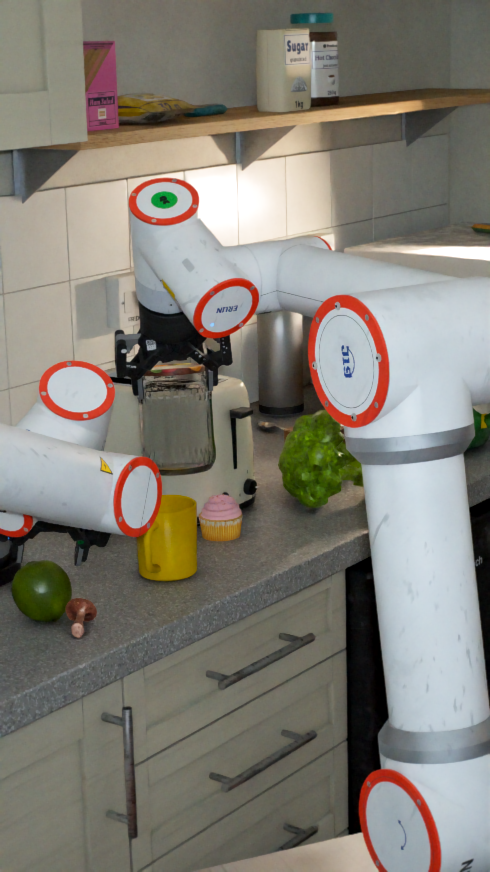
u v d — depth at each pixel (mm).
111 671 1907
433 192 3512
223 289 1745
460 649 1440
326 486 2380
